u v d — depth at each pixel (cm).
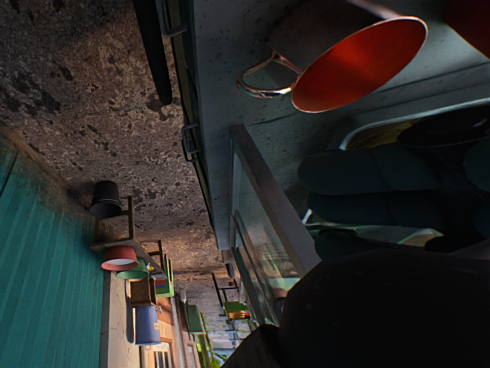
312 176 7.2
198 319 575.9
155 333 247.7
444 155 5.4
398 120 34.3
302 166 7.5
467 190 5.5
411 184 5.9
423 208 6.7
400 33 22.6
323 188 7.1
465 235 6.5
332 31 21.3
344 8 22.0
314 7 23.8
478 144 5.0
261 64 25.4
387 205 7.1
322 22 22.4
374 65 24.8
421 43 21.3
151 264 247.7
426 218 6.7
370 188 6.5
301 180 7.6
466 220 6.3
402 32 22.4
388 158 6.0
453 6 26.5
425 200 6.6
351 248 7.9
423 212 6.7
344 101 25.7
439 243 7.1
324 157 7.1
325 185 7.0
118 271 222.8
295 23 24.5
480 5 24.4
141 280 273.8
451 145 5.2
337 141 39.4
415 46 21.8
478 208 6.0
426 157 5.6
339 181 6.7
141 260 227.4
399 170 5.9
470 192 5.5
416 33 21.3
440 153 5.4
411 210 6.8
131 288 272.5
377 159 6.2
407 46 22.4
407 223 7.0
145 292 265.1
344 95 26.0
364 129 35.3
